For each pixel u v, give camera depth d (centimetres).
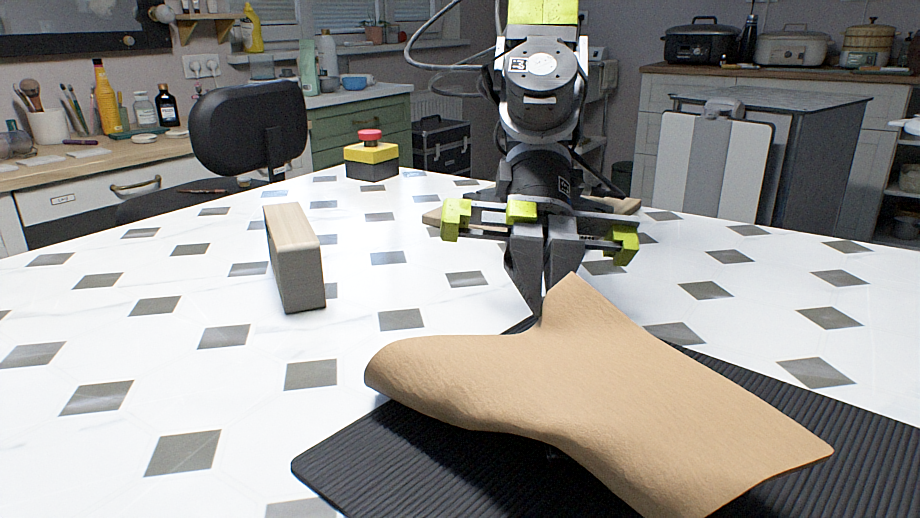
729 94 194.0
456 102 353.8
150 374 48.7
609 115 379.7
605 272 66.8
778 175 172.2
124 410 44.3
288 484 37.2
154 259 71.6
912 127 142.6
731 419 31.4
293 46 275.4
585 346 40.9
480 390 35.8
